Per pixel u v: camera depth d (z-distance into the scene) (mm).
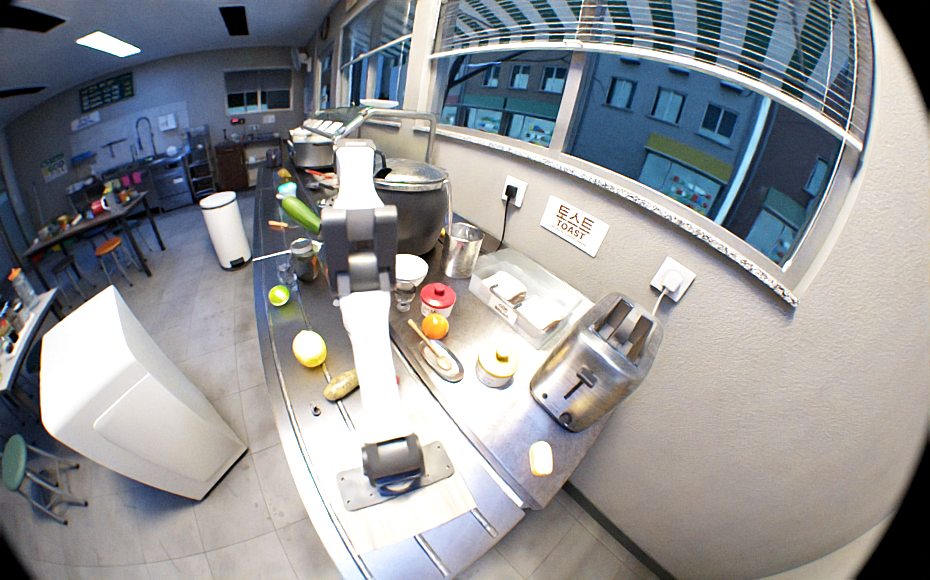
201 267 1817
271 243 881
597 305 434
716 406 380
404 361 565
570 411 384
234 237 1788
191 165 2676
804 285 194
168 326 1219
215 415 813
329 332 592
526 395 471
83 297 956
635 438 600
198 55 1955
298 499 736
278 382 448
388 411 273
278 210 1140
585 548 646
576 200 637
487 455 379
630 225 529
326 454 356
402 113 824
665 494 488
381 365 285
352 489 297
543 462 337
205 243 2145
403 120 1217
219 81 2470
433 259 853
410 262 728
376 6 1098
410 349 533
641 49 340
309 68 2766
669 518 456
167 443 428
